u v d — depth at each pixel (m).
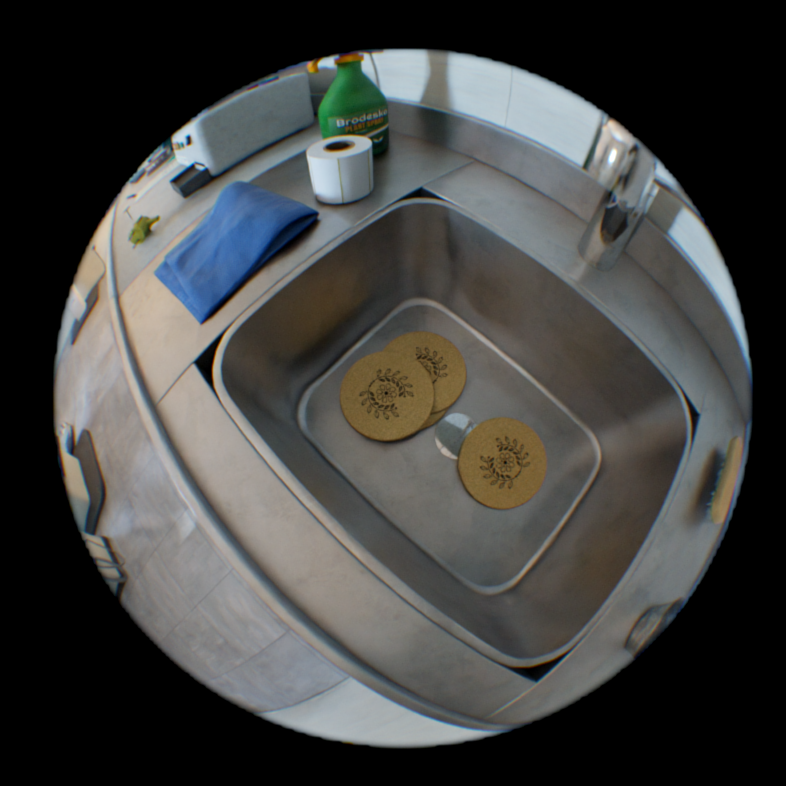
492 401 0.357
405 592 0.166
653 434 0.243
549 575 0.251
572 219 0.267
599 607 0.155
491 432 0.336
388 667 0.147
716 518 0.138
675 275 0.213
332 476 0.289
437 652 0.150
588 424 0.339
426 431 0.347
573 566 0.230
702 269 0.181
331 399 0.360
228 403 0.205
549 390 0.356
